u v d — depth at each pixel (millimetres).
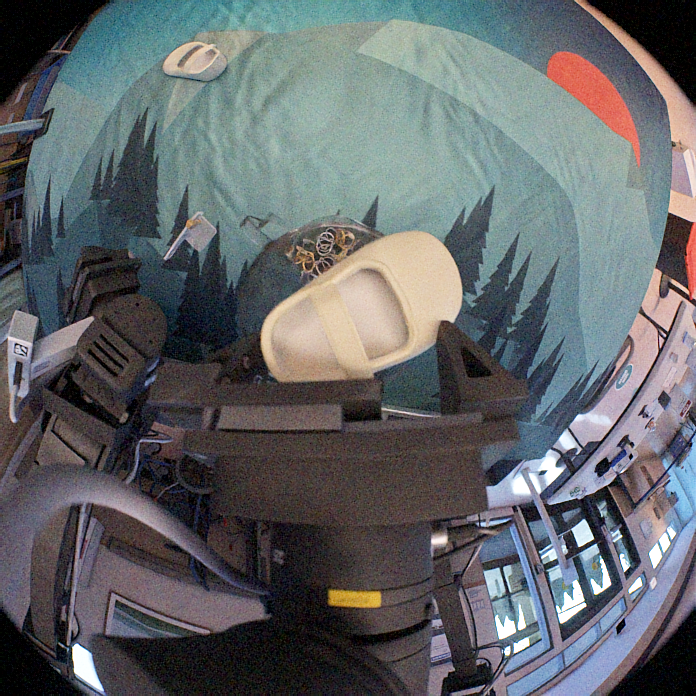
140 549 1444
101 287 176
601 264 356
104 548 1255
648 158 198
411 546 67
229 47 170
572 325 426
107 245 306
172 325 392
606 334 441
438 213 327
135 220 295
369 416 91
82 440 146
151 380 235
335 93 235
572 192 291
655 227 289
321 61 204
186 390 89
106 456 158
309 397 83
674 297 1314
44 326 357
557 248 347
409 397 491
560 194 297
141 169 255
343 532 65
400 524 69
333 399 82
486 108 237
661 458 3951
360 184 306
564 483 1303
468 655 210
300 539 67
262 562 1327
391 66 210
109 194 262
